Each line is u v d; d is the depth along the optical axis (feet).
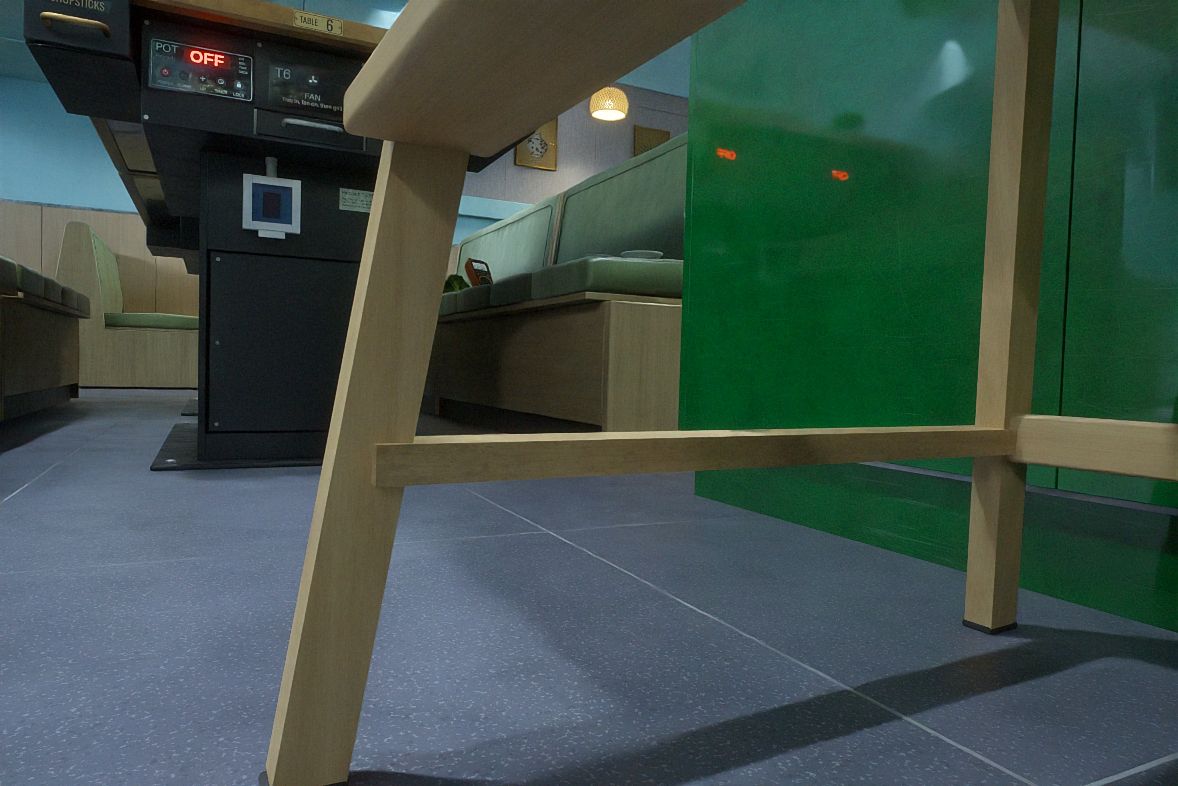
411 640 1.737
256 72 4.059
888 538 2.776
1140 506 2.012
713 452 1.338
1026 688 1.565
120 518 2.942
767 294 3.286
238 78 4.011
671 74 23.642
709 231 3.675
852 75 2.858
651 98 23.296
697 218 3.767
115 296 15.912
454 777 1.166
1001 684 1.582
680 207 6.843
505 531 2.907
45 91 16.656
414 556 2.492
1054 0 1.638
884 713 1.430
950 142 2.474
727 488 3.646
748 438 1.376
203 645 1.671
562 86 0.804
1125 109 1.999
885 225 2.711
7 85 16.356
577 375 5.471
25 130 16.531
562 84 0.799
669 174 7.108
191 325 14.523
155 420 7.432
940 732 1.360
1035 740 1.340
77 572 2.200
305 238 4.605
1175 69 1.896
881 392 2.720
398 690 1.470
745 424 3.413
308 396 4.649
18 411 7.338
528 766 1.204
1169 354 1.902
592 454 1.217
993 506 1.832
